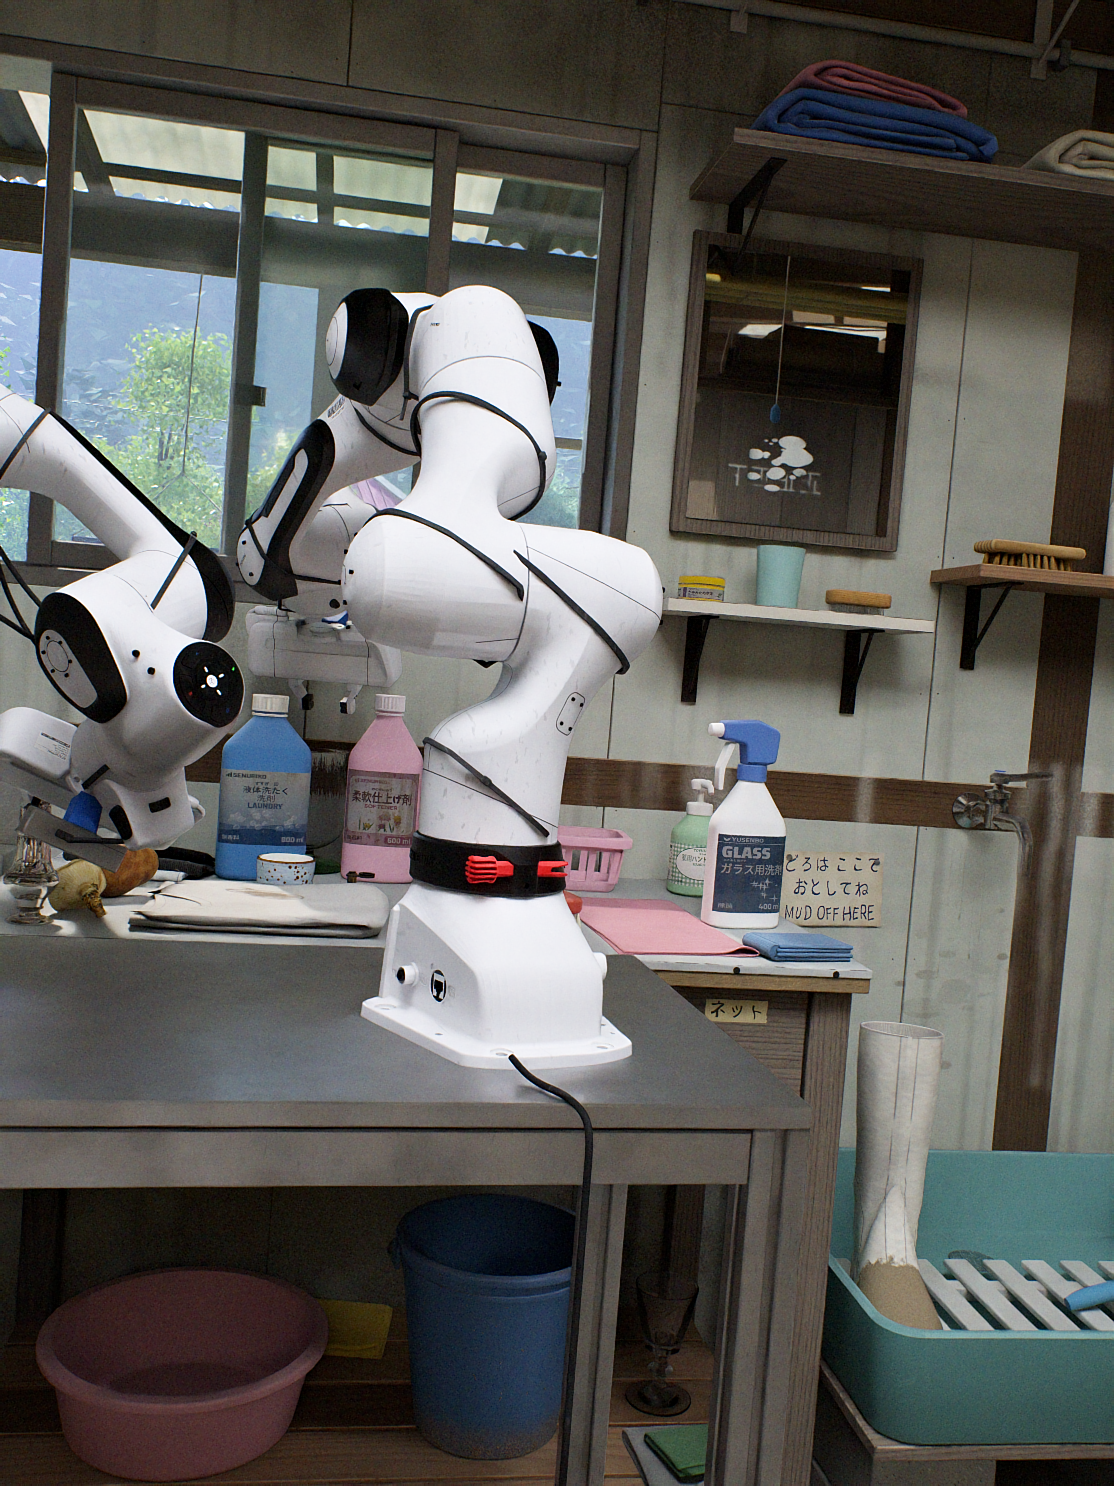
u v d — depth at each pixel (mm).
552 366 1264
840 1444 1620
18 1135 799
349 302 1213
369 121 1862
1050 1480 1933
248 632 1757
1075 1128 2096
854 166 1738
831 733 1992
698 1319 2018
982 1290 1767
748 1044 1444
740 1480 909
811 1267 1468
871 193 1827
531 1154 865
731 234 1902
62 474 1178
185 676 1089
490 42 1852
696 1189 1938
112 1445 1466
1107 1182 2065
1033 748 2041
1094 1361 1477
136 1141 813
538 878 1019
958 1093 2061
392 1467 1538
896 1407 1459
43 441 1154
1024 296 1996
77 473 1177
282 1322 1702
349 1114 837
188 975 1122
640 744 1948
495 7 1850
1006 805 1932
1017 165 1981
